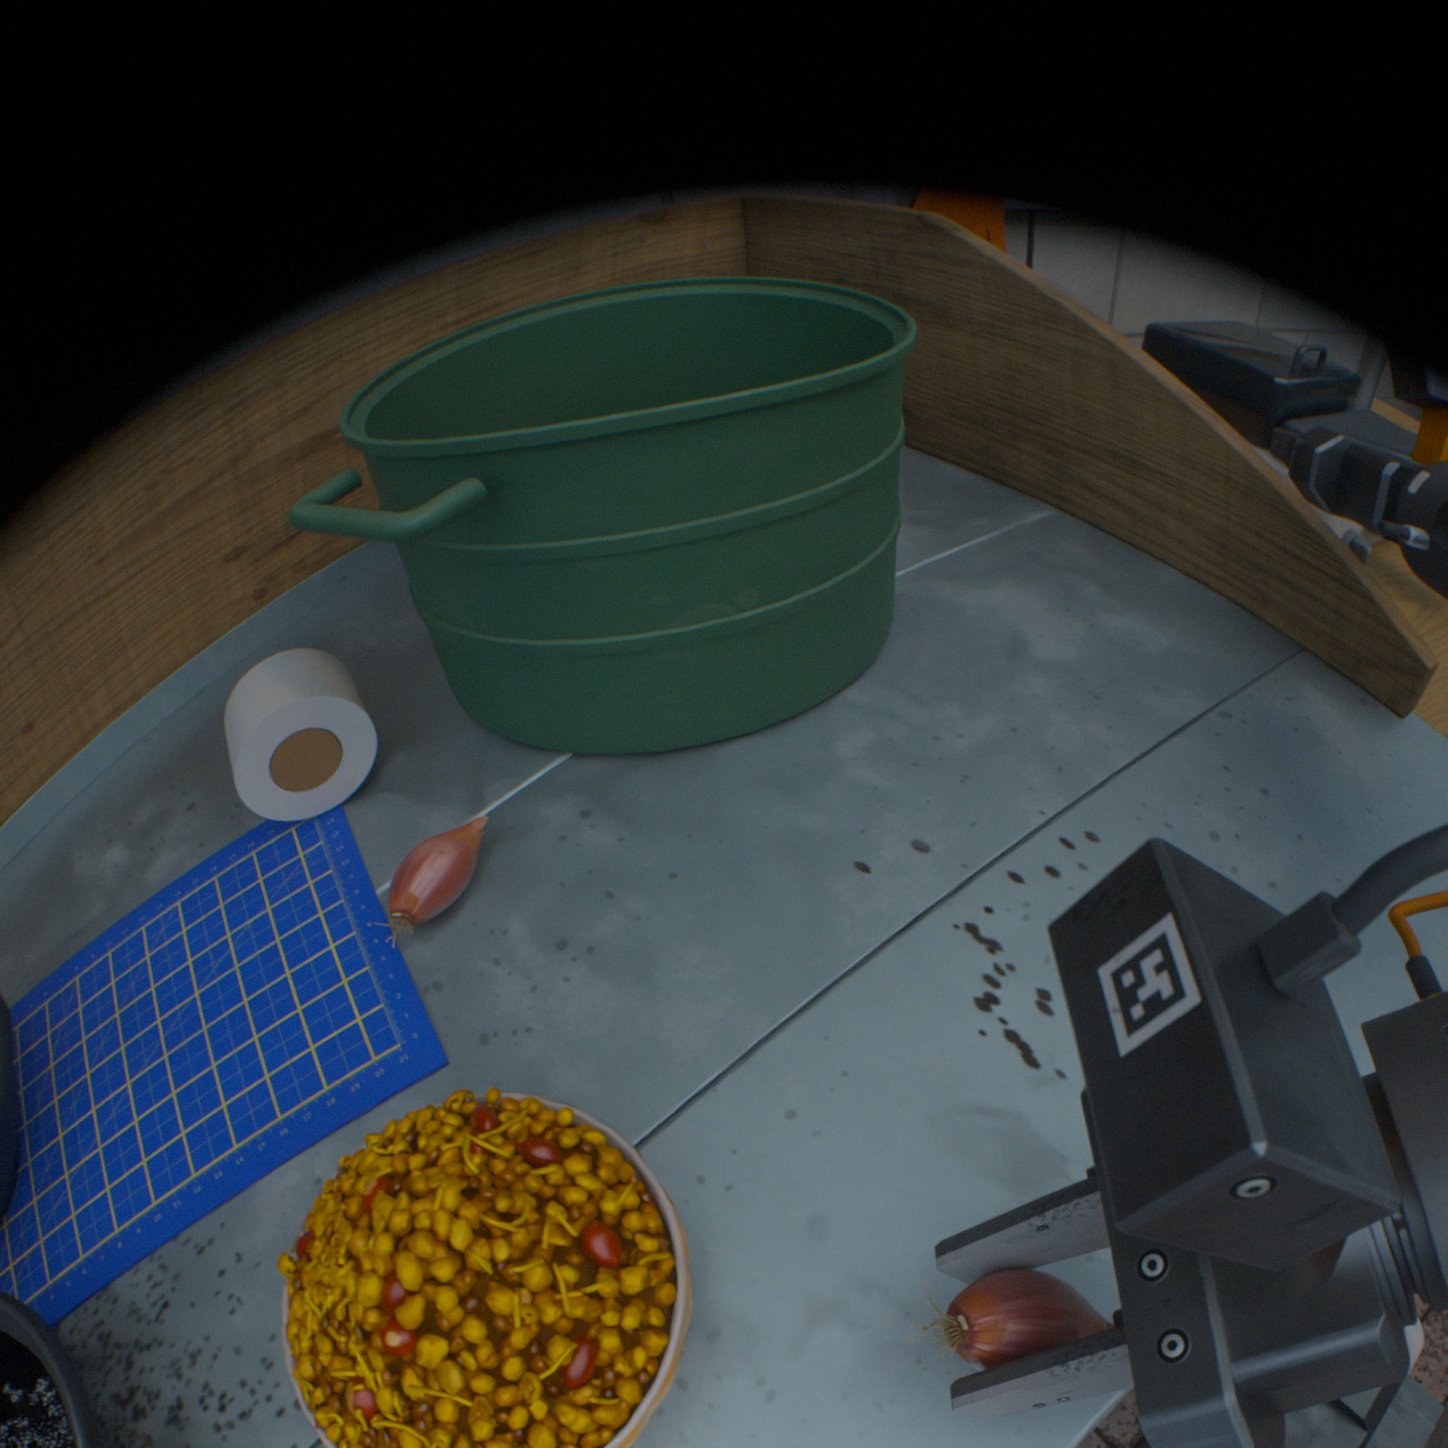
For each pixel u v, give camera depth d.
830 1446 0.360
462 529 0.309
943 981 0.412
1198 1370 0.222
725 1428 0.362
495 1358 0.277
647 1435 0.362
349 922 0.427
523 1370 0.275
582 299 0.326
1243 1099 0.137
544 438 0.254
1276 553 0.437
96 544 0.343
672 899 0.427
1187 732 0.457
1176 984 0.150
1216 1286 0.226
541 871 0.435
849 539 0.363
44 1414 0.305
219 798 0.467
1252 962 0.156
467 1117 0.326
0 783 0.422
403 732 0.471
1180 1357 0.225
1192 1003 0.147
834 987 0.412
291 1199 0.392
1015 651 0.476
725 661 0.399
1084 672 0.471
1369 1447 1.043
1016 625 0.483
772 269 0.438
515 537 0.311
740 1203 0.386
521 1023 0.411
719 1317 0.374
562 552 0.318
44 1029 0.423
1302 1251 0.169
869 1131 0.393
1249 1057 0.141
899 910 0.422
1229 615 0.493
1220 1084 0.141
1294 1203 0.150
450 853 0.406
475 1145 0.287
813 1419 0.363
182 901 0.440
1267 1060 0.144
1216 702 0.466
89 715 0.446
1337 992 0.410
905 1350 0.369
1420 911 0.245
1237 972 0.151
